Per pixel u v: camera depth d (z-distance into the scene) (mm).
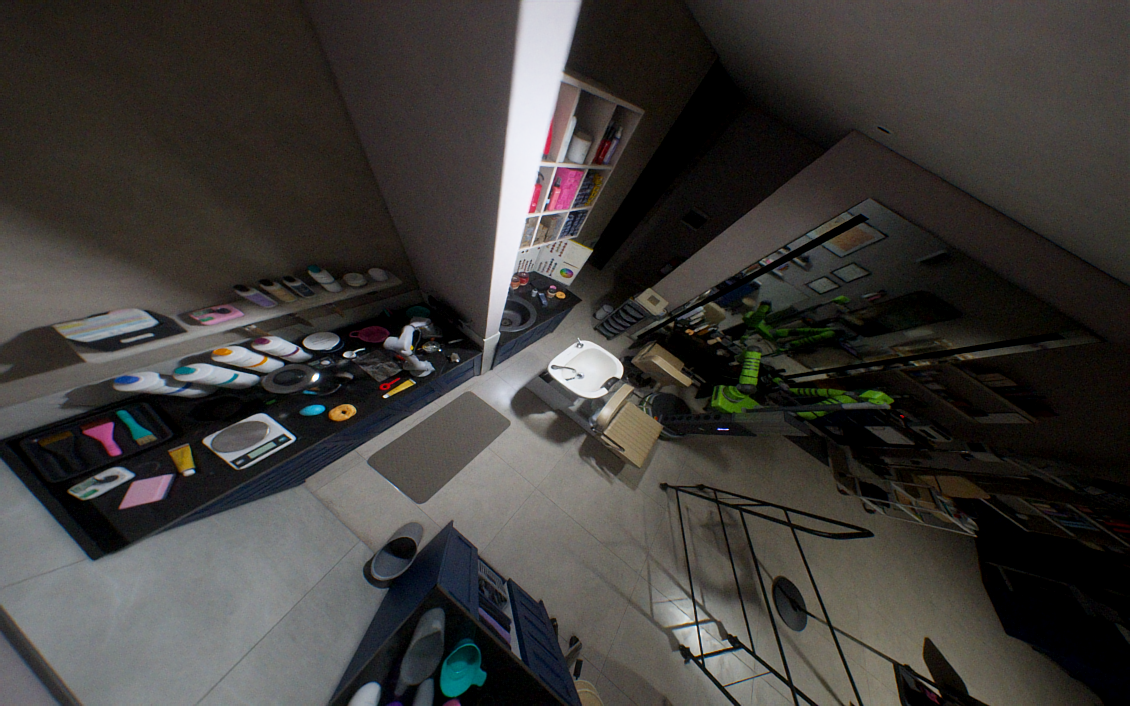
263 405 930
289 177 608
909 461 3472
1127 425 2079
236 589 777
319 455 1144
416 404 1552
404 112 470
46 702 450
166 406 839
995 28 357
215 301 737
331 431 957
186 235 578
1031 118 476
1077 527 2678
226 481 789
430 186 592
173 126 448
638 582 1683
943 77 508
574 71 810
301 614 845
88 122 396
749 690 1558
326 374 871
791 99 1268
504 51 299
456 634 830
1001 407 2477
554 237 1399
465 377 1841
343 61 470
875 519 2882
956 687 2050
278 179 598
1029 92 424
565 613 1462
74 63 355
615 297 3675
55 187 425
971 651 2304
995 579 3021
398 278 1154
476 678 759
